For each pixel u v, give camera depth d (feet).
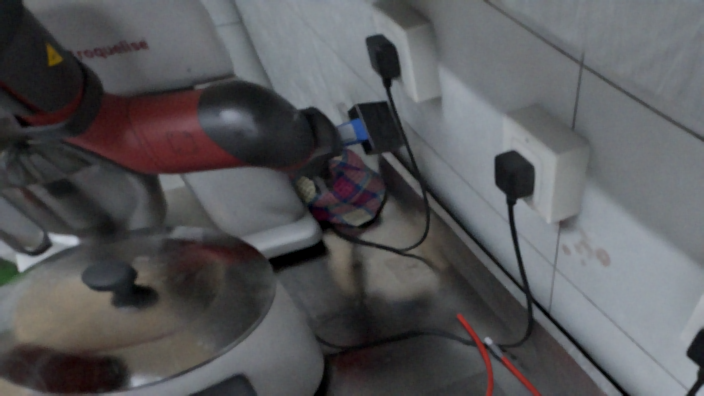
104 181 2.350
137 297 1.821
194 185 2.588
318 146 2.292
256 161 1.996
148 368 1.689
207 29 2.130
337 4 2.743
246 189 2.677
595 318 1.977
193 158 1.970
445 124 2.301
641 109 1.275
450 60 1.984
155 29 2.061
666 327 1.613
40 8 1.915
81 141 1.847
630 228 1.521
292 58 4.226
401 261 2.931
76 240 2.467
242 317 1.808
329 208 3.201
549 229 1.942
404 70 2.110
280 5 3.721
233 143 1.914
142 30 2.049
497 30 1.637
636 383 1.962
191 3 2.060
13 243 2.277
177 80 2.209
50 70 1.642
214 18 5.163
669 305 1.544
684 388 1.703
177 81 2.213
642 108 1.271
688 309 1.480
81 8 1.948
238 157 1.964
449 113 2.211
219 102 1.868
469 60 1.864
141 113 1.897
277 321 1.942
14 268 2.983
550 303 2.267
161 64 2.146
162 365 1.696
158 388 1.725
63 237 2.430
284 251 2.905
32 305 1.823
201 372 1.755
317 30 3.267
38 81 1.632
